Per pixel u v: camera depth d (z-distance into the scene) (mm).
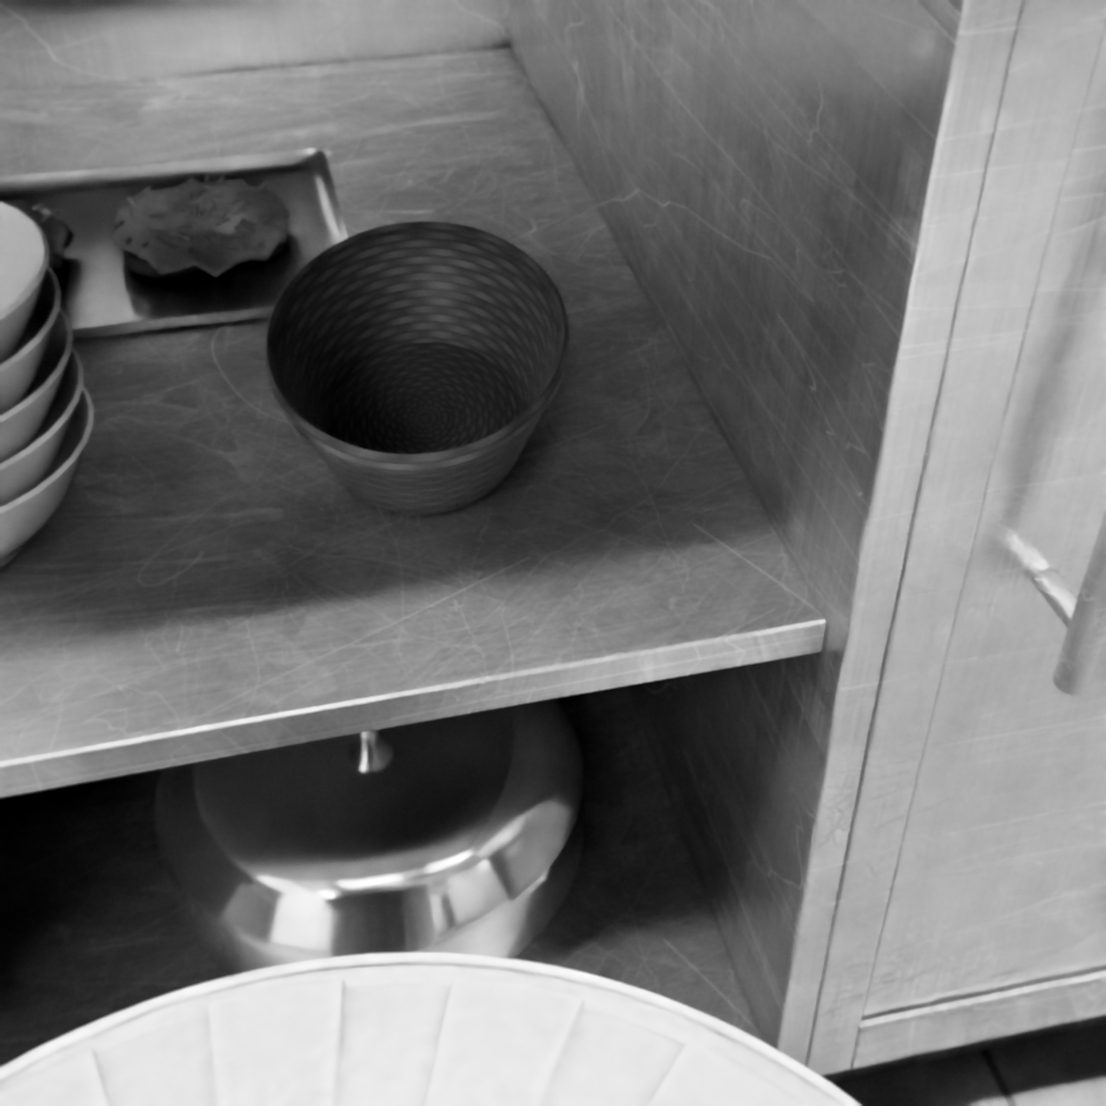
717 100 683
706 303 747
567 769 930
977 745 703
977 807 737
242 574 670
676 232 780
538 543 686
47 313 625
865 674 642
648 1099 445
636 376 793
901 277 518
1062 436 583
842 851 726
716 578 666
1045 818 757
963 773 715
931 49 472
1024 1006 871
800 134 589
